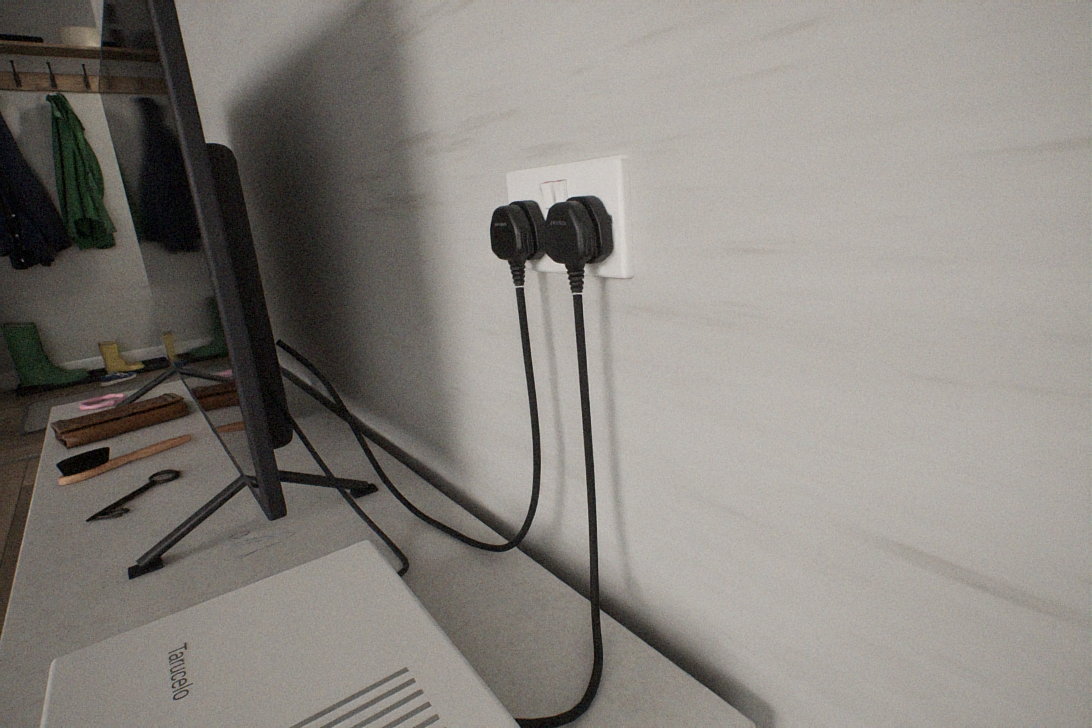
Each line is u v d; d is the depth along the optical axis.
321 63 0.829
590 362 0.497
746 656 0.429
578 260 0.424
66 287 3.391
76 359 3.468
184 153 0.497
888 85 0.275
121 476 0.880
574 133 0.451
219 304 0.530
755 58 0.323
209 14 1.281
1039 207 0.241
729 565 0.422
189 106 0.493
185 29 1.518
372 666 0.395
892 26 0.269
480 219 0.586
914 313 0.288
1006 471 0.272
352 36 0.728
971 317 0.269
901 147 0.277
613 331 0.466
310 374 1.275
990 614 0.291
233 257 0.639
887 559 0.327
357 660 0.402
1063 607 0.266
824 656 0.375
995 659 0.294
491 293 0.600
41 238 3.170
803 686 0.393
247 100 1.188
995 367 0.266
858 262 0.304
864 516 0.332
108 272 3.495
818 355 0.333
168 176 0.608
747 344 0.369
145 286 3.614
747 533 0.403
